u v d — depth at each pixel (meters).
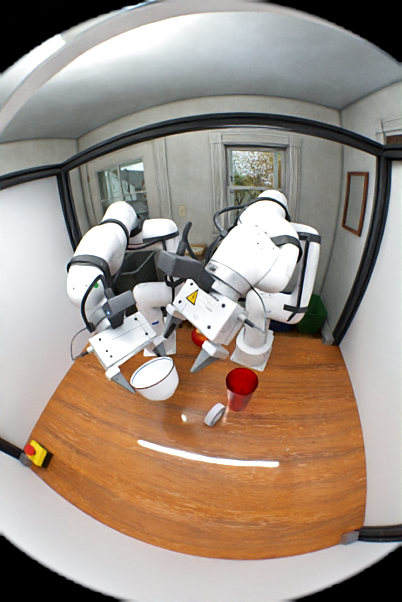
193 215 1.765
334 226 1.515
